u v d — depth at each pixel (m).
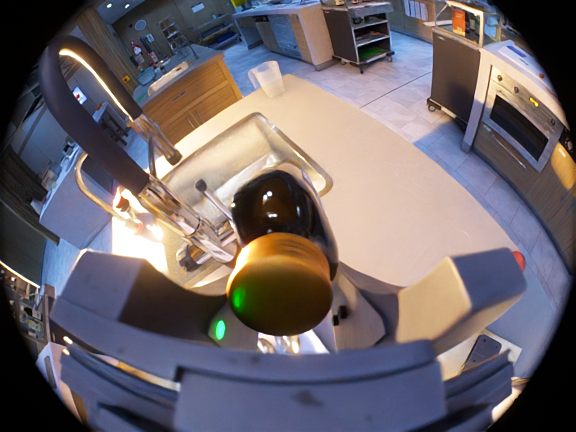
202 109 1.716
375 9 1.521
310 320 0.064
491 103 0.876
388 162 0.498
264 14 2.332
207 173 0.825
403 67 2.144
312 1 1.880
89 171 2.249
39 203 2.379
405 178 0.464
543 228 0.847
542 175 0.707
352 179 0.504
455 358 0.250
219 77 1.595
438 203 0.412
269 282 0.060
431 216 0.405
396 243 0.405
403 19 2.395
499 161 1.087
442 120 1.598
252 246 0.071
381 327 0.050
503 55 0.586
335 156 0.551
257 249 0.065
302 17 1.837
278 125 0.677
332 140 0.581
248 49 3.853
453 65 1.076
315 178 0.589
